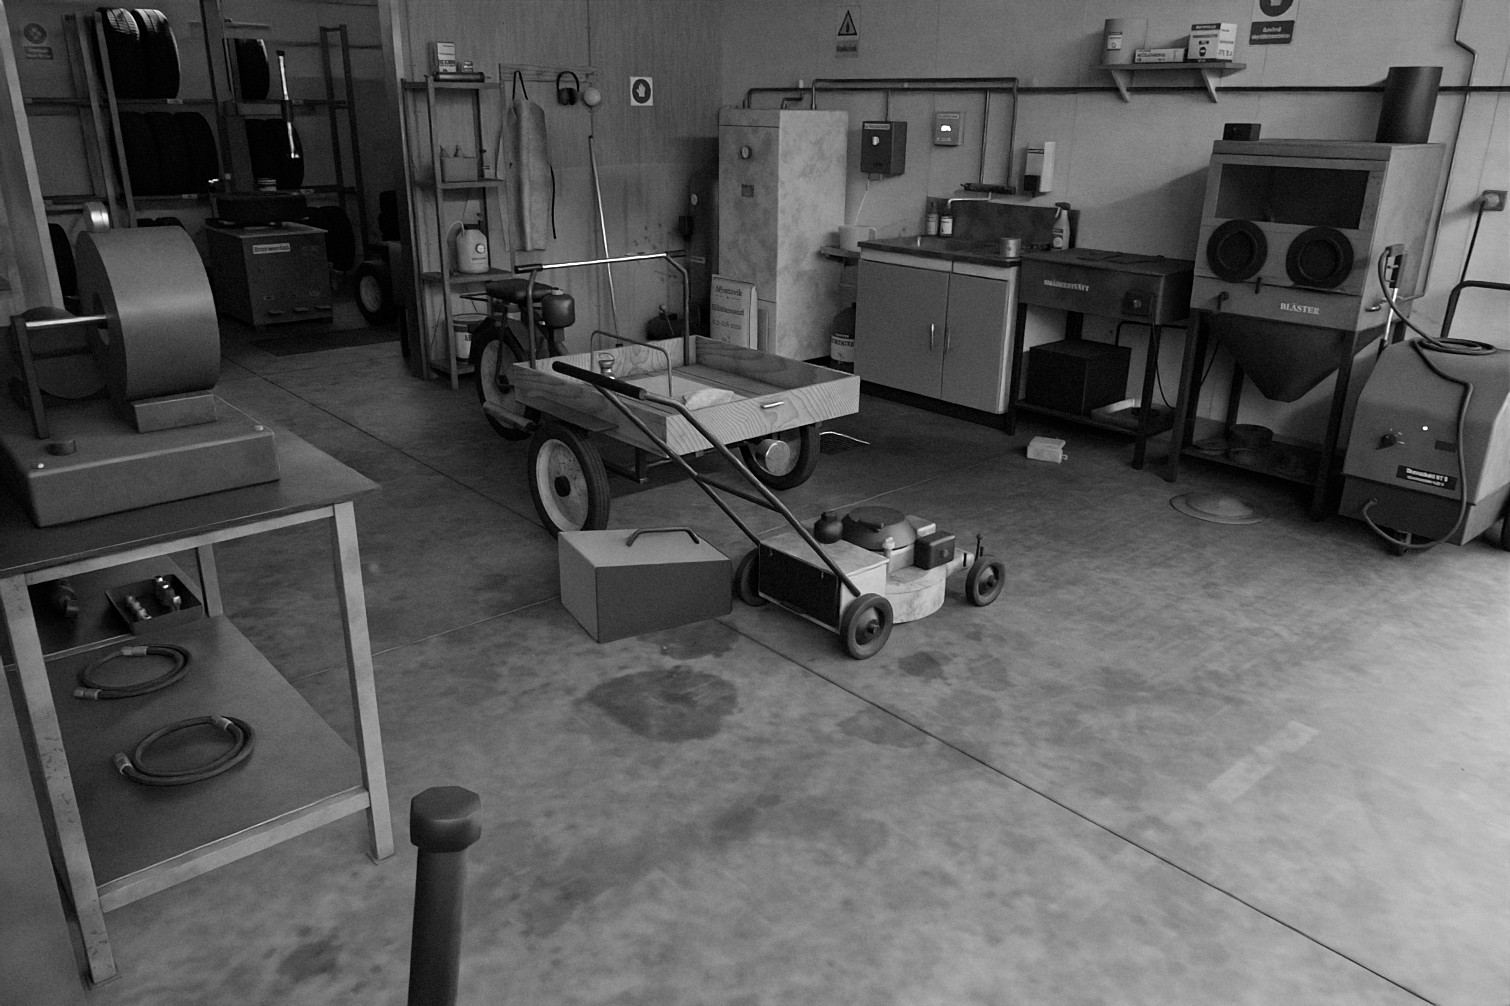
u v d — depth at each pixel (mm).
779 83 7317
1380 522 4252
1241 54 5063
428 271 6674
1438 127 4539
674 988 2178
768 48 7325
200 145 9210
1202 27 5001
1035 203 6047
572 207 7208
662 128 7505
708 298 7548
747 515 4663
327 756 2595
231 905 2389
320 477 2309
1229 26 4976
